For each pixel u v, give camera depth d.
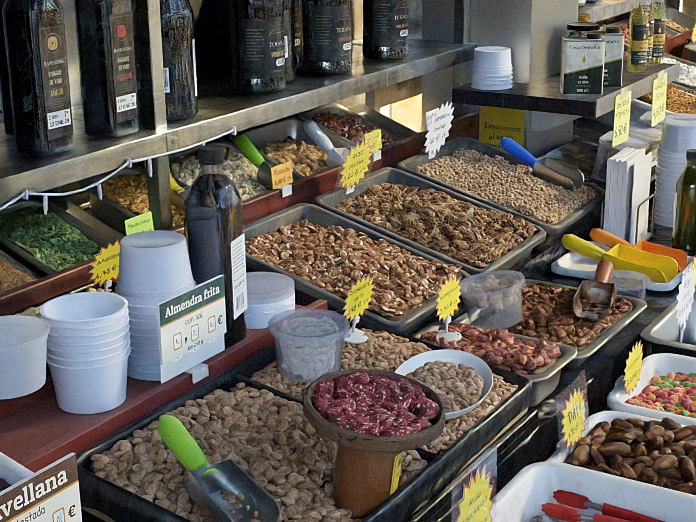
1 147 1.980
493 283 2.114
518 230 2.421
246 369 1.782
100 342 1.601
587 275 2.471
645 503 1.574
